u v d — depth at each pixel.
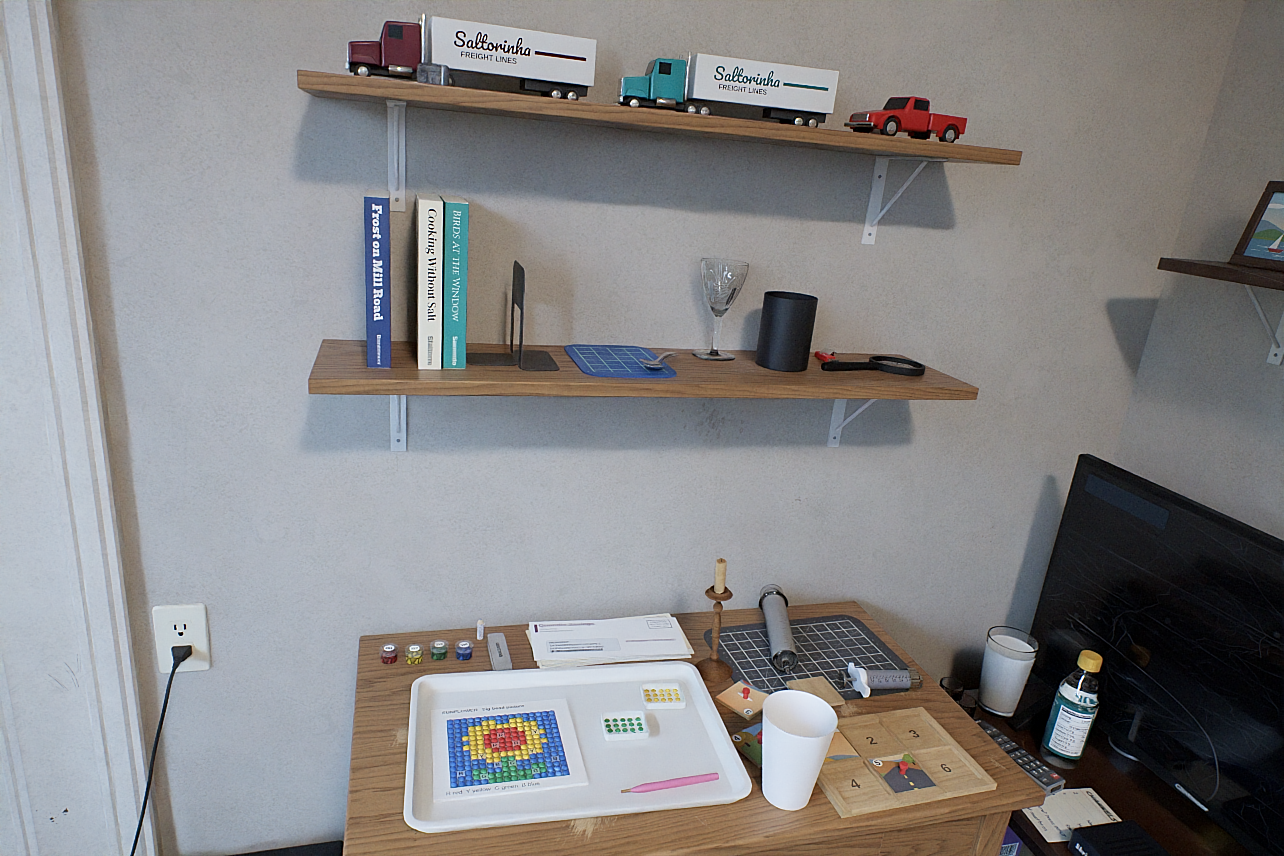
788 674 1.233
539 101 0.932
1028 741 1.446
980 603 1.639
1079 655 1.354
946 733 1.152
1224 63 1.378
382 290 0.986
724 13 1.136
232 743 1.300
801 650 1.334
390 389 0.974
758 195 1.235
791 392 1.123
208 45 0.988
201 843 1.344
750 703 1.179
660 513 1.372
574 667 1.202
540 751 1.046
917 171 1.180
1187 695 1.240
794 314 1.165
